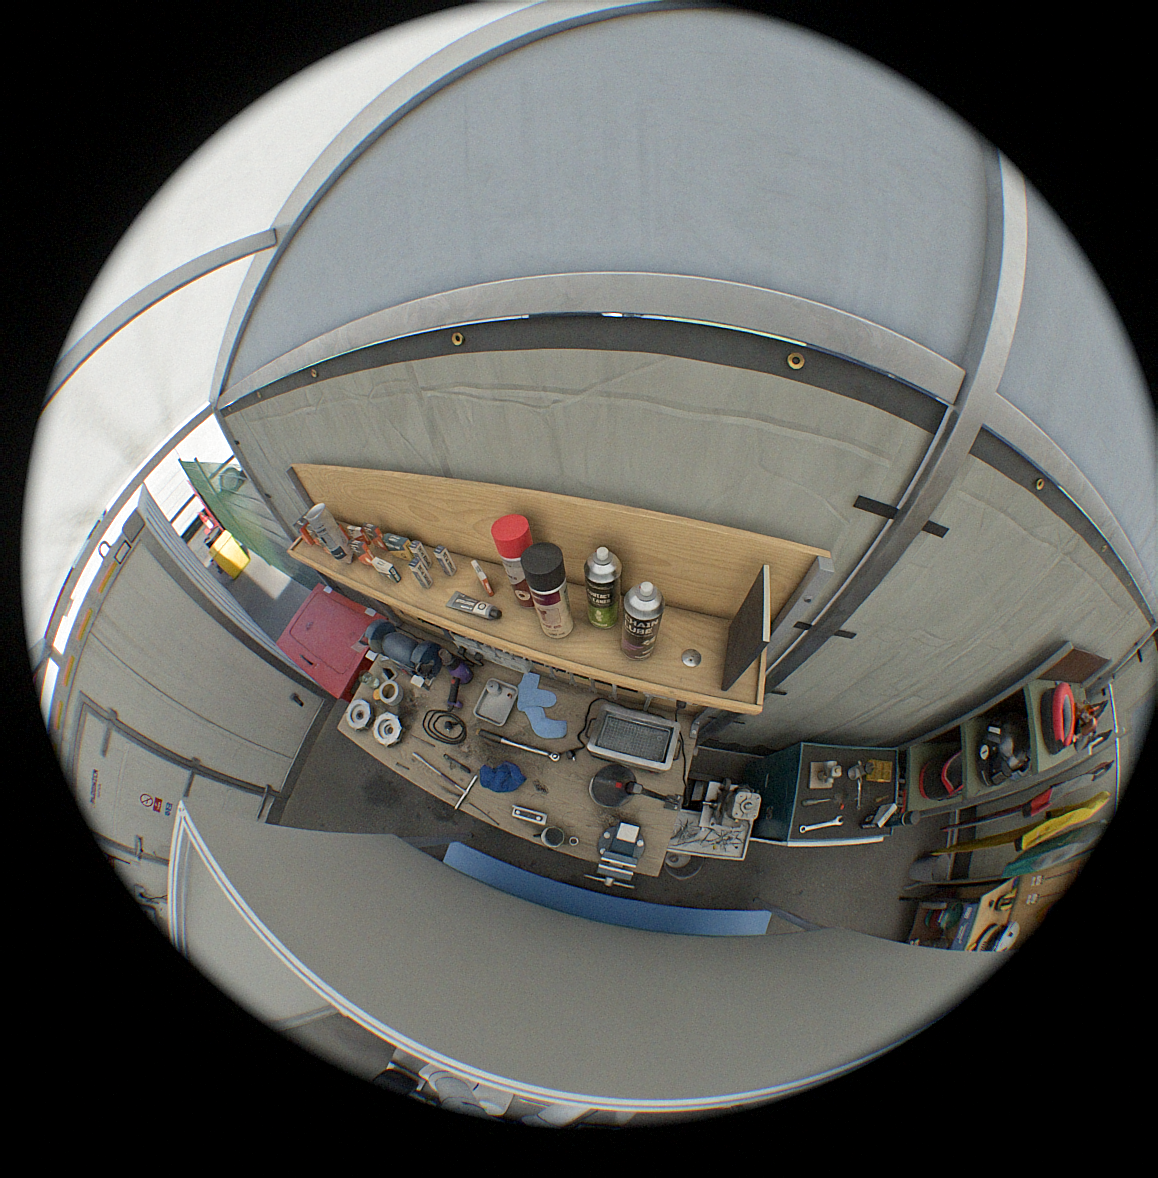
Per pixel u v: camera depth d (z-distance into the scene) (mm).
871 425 360
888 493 412
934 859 769
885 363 274
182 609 809
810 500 509
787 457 455
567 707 1308
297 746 1614
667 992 279
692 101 101
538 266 346
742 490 533
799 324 293
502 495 619
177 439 631
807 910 995
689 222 254
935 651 628
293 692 1639
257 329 472
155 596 623
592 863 1433
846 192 139
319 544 873
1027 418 172
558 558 526
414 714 1260
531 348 443
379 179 209
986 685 659
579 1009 204
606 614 640
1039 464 192
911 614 578
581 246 313
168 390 355
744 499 544
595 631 681
